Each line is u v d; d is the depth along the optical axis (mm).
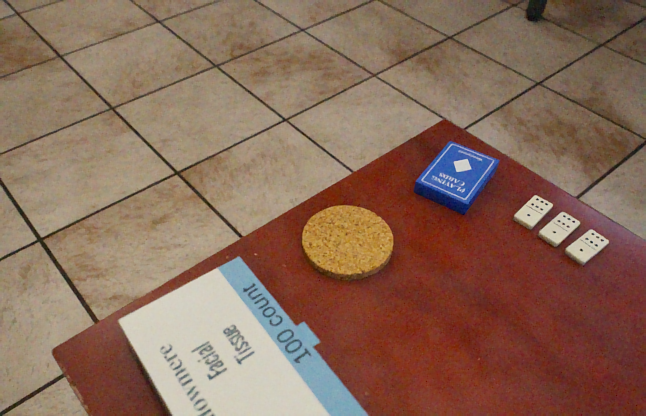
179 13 1887
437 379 511
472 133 1480
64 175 1350
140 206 1285
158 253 1192
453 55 1734
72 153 1404
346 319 552
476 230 634
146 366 456
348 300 567
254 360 460
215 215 1269
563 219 636
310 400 438
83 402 494
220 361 460
